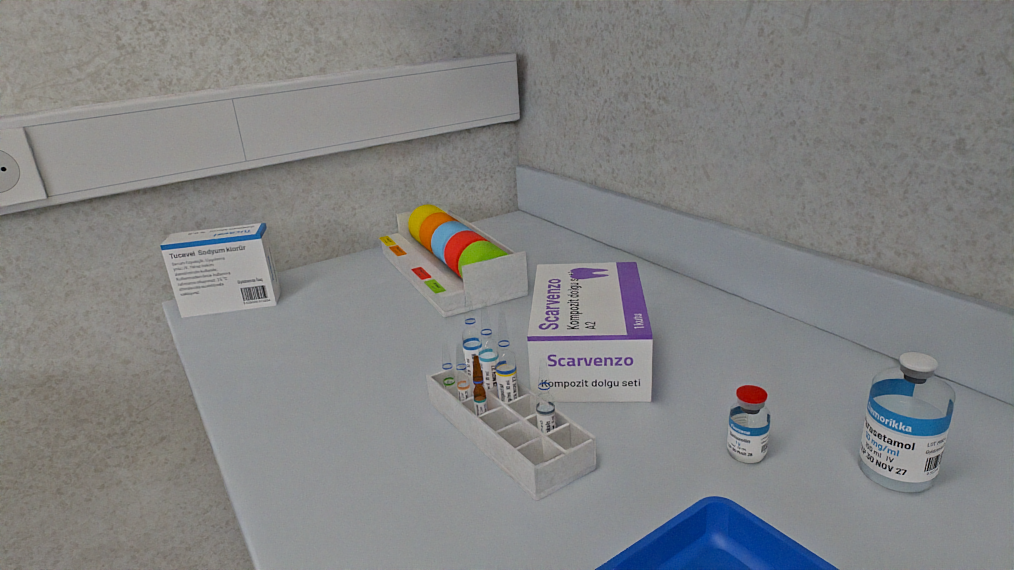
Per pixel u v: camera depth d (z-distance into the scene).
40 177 0.764
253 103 0.869
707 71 0.767
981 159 0.551
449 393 0.585
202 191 0.911
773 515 0.468
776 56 0.687
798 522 0.460
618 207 0.935
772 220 0.746
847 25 0.616
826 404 0.583
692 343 0.698
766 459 0.523
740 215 0.782
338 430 0.600
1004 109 0.527
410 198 1.079
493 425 0.565
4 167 0.743
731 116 0.755
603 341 0.586
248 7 0.871
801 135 0.687
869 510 0.466
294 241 1.000
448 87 1.007
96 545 0.982
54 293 0.854
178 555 1.056
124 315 0.906
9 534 0.913
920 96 0.578
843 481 0.494
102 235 0.863
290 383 0.682
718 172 0.793
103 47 0.802
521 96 1.108
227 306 0.856
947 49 0.550
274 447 0.584
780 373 0.634
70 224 0.840
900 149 0.605
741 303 0.775
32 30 0.762
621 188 0.953
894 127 0.604
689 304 0.783
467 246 0.834
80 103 0.807
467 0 1.028
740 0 0.705
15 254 0.819
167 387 0.966
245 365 0.724
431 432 0.587
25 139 0.745
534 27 1.027
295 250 1.005
